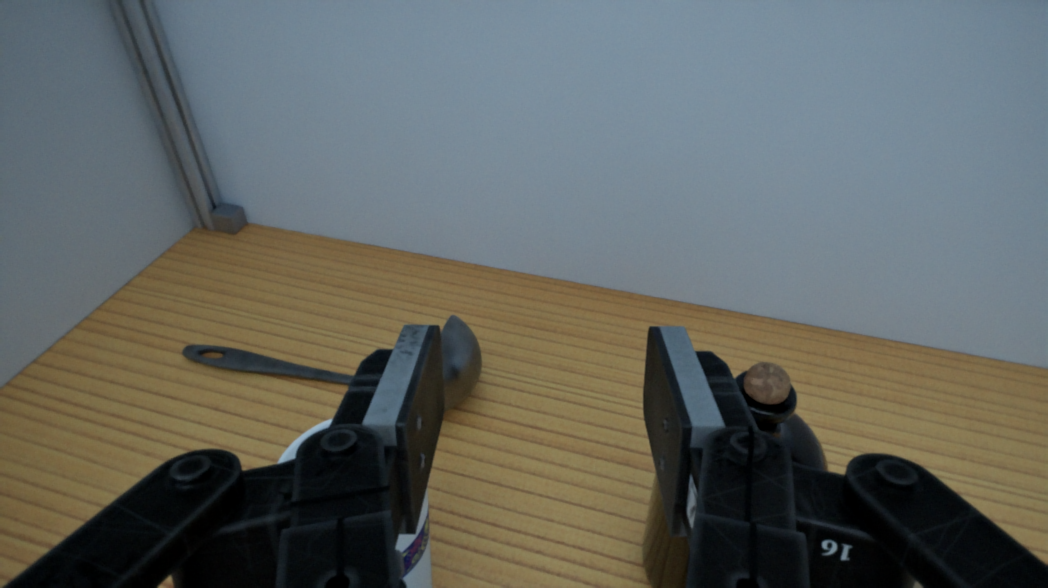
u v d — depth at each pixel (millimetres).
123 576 76
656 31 595
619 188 701
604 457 606
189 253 835
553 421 637
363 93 716
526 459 604
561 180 715
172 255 831
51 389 664
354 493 89
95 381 672
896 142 596
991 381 680
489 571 524
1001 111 558
